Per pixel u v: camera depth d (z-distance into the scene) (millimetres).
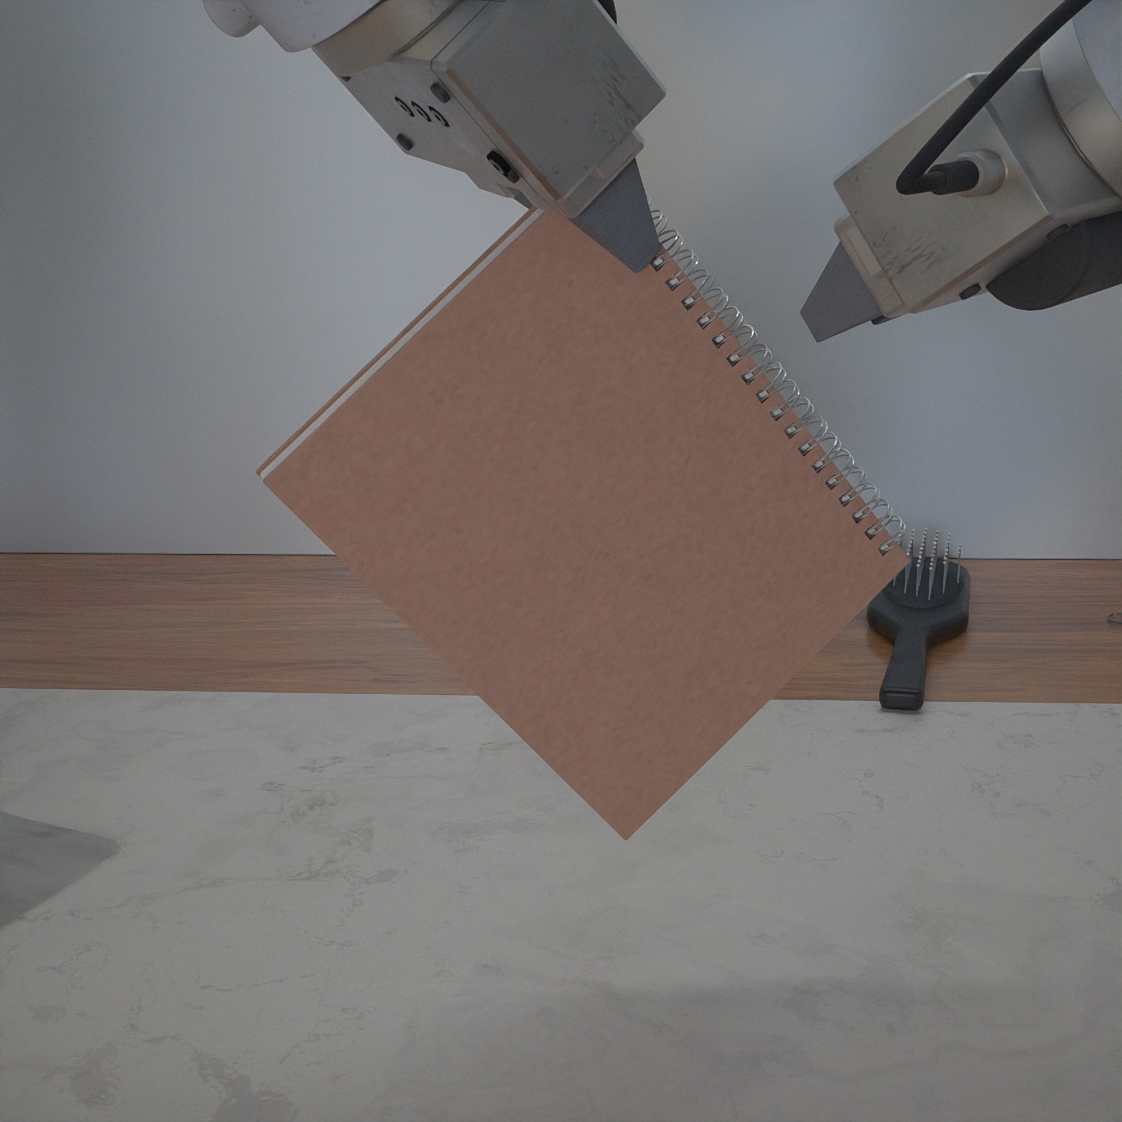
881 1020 597
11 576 1096
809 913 668
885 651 934
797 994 614
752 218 1031
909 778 781
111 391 1102
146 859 724
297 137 1042
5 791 790
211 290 1075
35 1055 589
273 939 660
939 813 747
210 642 973
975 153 426
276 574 1086
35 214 1071
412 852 725
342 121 1036
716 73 1007
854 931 655
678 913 671
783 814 750
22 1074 578
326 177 1047
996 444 1058
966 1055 576
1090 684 883
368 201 1049
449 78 444
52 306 1088
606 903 680
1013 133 432
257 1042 594
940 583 988
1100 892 677
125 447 1112
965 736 823
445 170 1039
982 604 1001
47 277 1083
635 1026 598
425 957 645
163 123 1047
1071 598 1007
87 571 1102
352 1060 582
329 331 1076
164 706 883
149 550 1132
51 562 1122
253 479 1110
